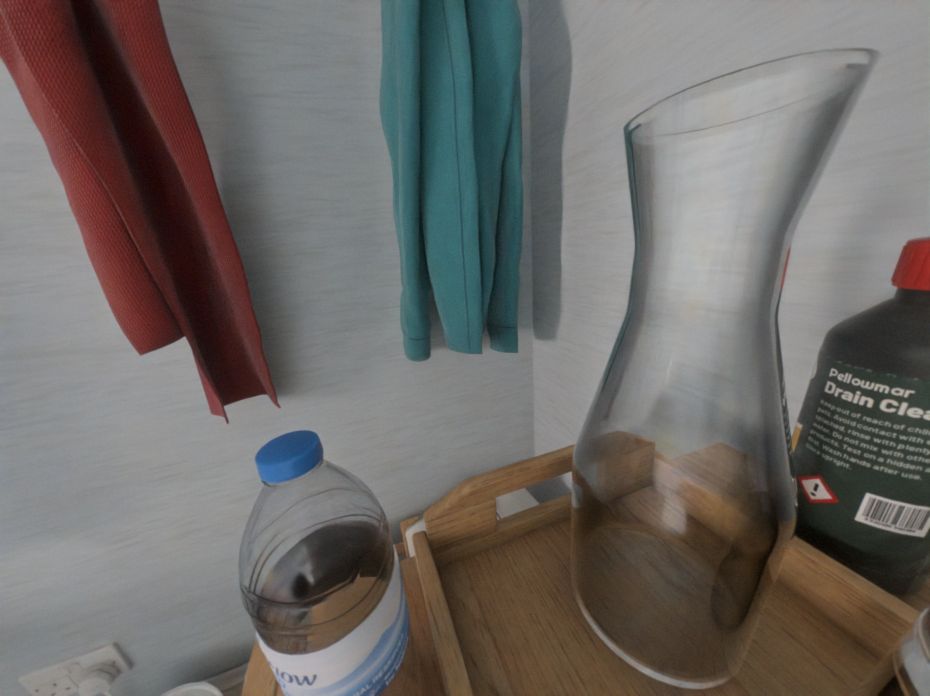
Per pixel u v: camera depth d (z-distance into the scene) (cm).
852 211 23.9
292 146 48.1
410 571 23.6
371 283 57.6
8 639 55.9
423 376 66.5
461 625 19.2
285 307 54.3
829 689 15.0
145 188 40.9
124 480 54.3
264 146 47.0
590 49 42.9
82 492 52.8
